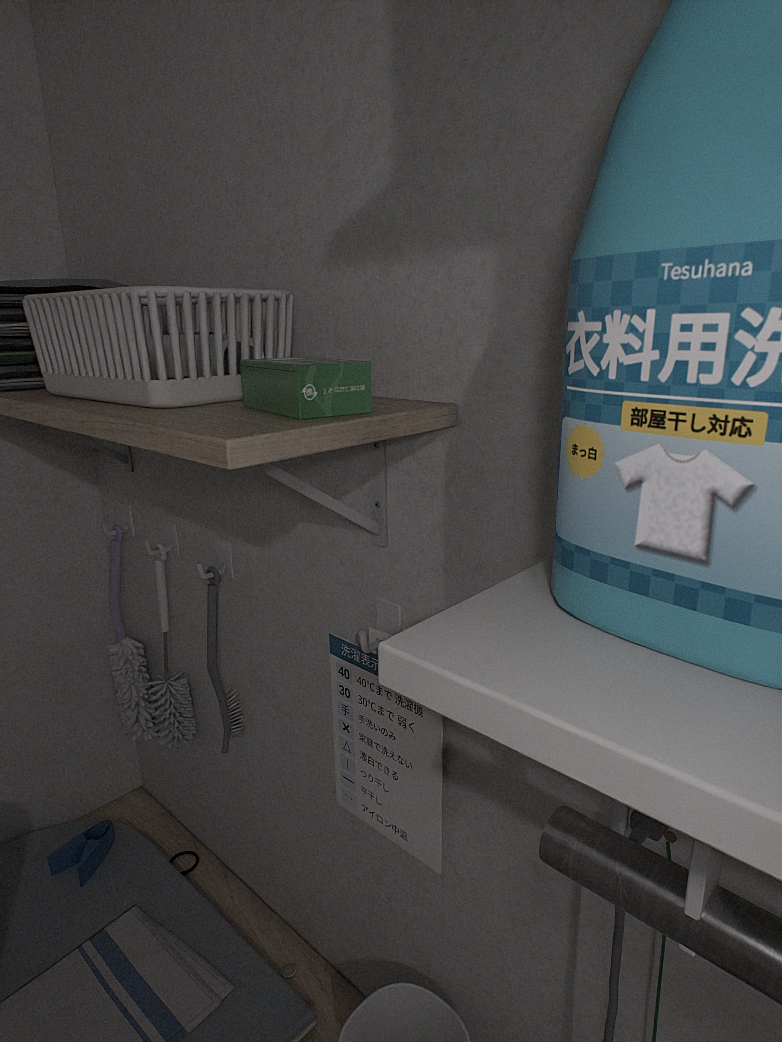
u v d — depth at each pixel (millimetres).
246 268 667
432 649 236
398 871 715
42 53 859
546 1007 604
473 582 552
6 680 993
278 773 848
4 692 994
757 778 168
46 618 1019
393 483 591
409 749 636
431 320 522
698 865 227
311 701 759
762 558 196
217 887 979
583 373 230
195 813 1061
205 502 825
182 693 944
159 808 1141
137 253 806
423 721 613
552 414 467
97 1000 783
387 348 560
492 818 598
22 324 669
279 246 626
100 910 908
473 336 498
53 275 936
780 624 197
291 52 562
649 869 248
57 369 594
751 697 203
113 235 836
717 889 239
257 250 649
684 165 193
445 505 554
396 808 670
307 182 582
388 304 549
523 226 451
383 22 492
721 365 193
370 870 752
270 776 864
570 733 191
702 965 482
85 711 1094
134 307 480
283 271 630
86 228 881
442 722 598
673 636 222
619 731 188
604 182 217
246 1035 746
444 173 485
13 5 844
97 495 1041
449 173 482
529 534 503
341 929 825
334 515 657
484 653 233
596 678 215
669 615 221
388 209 527
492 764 583
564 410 244
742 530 198
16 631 990
